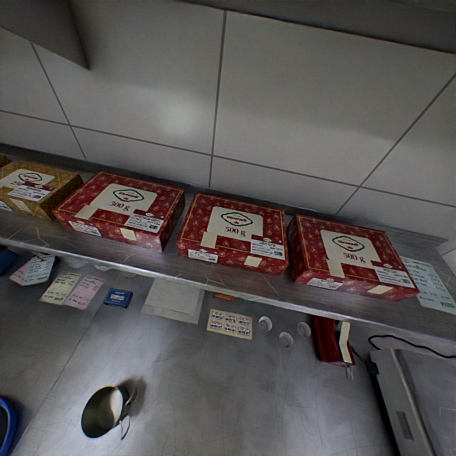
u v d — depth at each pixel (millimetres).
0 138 430
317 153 328
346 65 240
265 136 322
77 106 342
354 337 650
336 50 232
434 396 465
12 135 417
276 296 308
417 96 250
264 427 479
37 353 517
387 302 326
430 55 221
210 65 265
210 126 326
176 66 273
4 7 187
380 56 229
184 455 432
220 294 644
